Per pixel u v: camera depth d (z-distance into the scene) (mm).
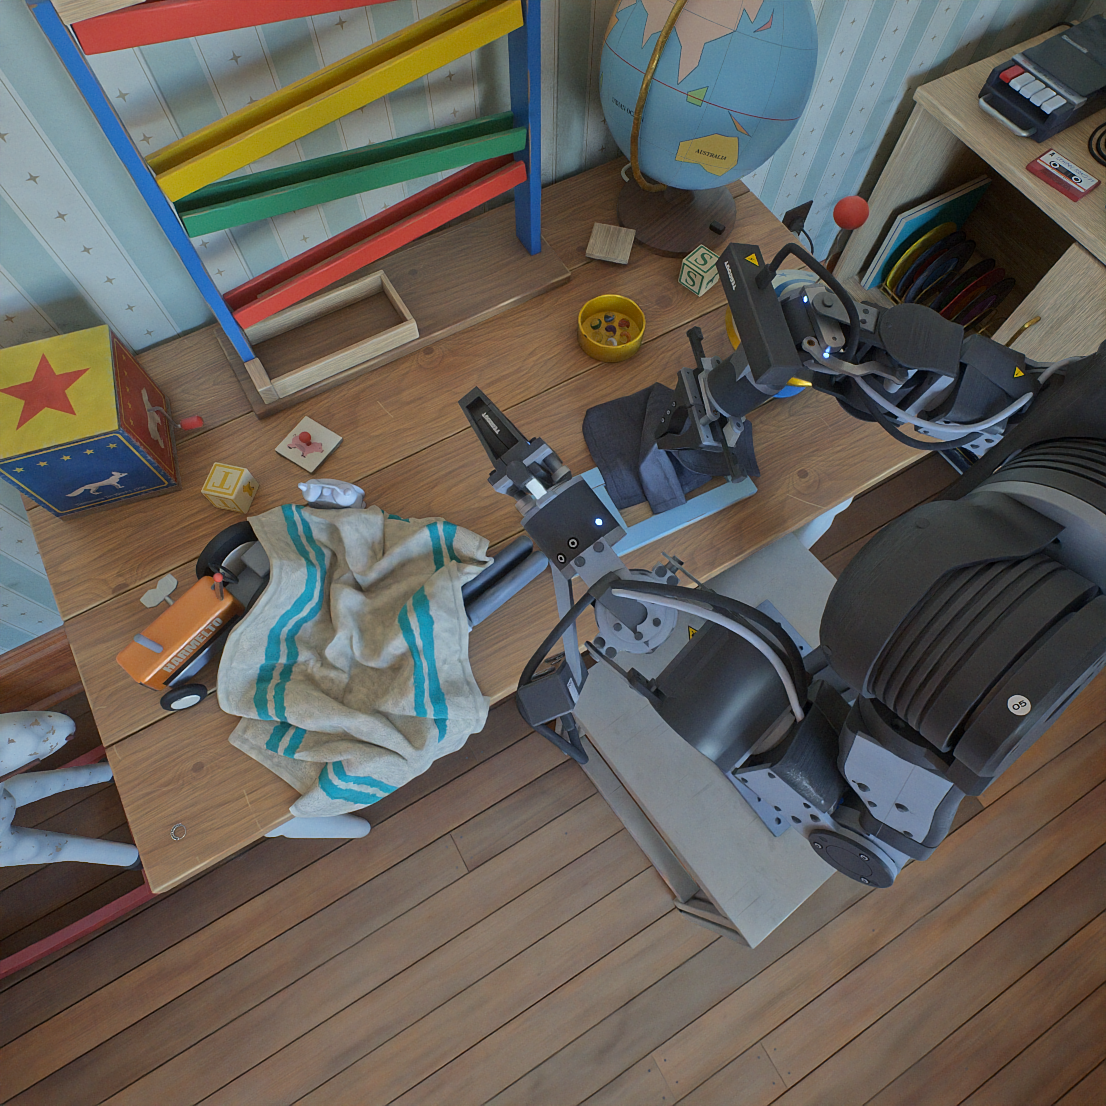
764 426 891
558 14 856
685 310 962
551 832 1389
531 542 796
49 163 707
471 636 780
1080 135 1226
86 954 1299
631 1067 1241
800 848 946
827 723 480
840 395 668
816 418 897
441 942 1313
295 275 841
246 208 711
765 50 738
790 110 794
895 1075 1241
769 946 1317
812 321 611
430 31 694
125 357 791
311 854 1369
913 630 308
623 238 977
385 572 769
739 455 860
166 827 700
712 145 796
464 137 809
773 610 1066
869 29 1150
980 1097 1230
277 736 717
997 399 604
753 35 729
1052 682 276
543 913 1334
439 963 1300
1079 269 1170
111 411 723
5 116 658
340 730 717
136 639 643
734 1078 1237
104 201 762
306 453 859
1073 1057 1254
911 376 626
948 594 303
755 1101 1224
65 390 733
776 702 480
